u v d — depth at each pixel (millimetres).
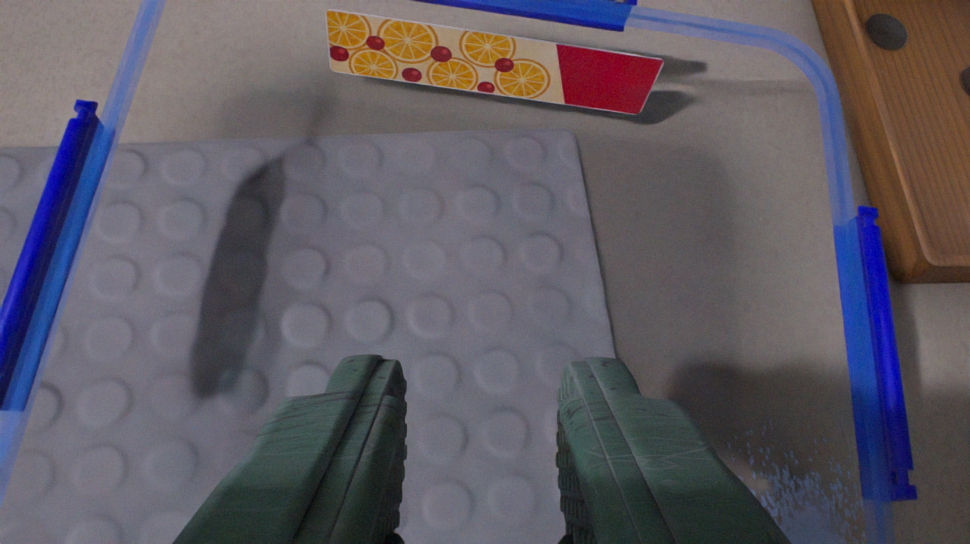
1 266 274
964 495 288
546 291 298
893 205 319
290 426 89
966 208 338
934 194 338
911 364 308
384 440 88
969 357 312
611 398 100
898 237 316
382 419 94
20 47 314
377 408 97
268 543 62
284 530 64
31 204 285
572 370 115
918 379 305
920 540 279
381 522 95
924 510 284
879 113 327
